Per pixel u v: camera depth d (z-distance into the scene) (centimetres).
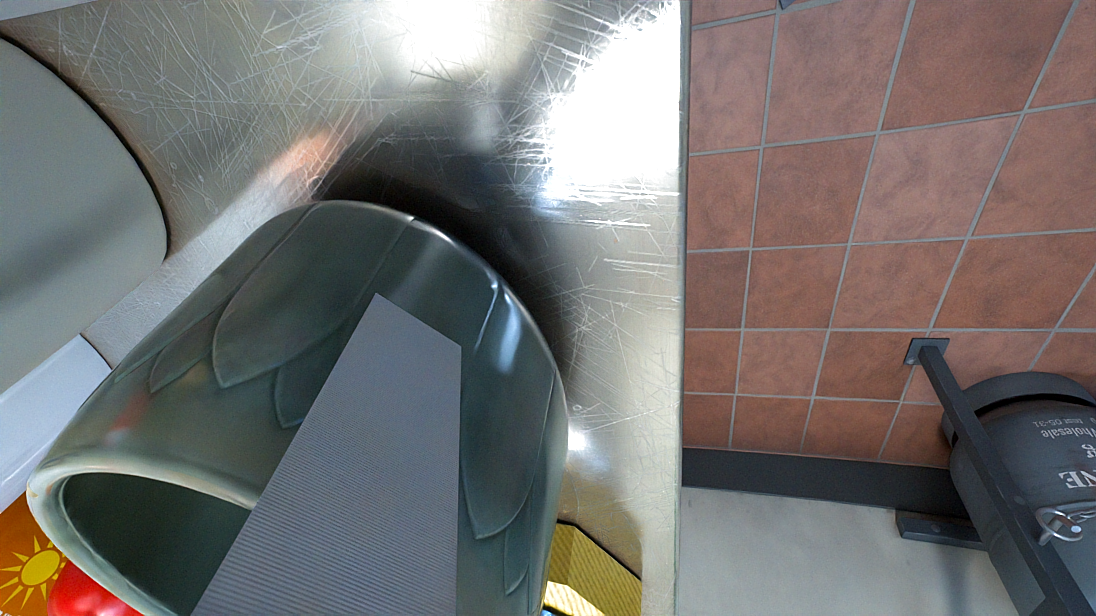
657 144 10.8
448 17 10.4
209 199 15.2
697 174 101.1
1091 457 92.8
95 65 13.4
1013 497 86.3
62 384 21.2
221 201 15.1
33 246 12.6
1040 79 80.4
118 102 13.9
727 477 140.8
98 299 14.7
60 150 13.2
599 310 13.9
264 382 8.0
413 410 6.8
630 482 18.3
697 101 93.0
